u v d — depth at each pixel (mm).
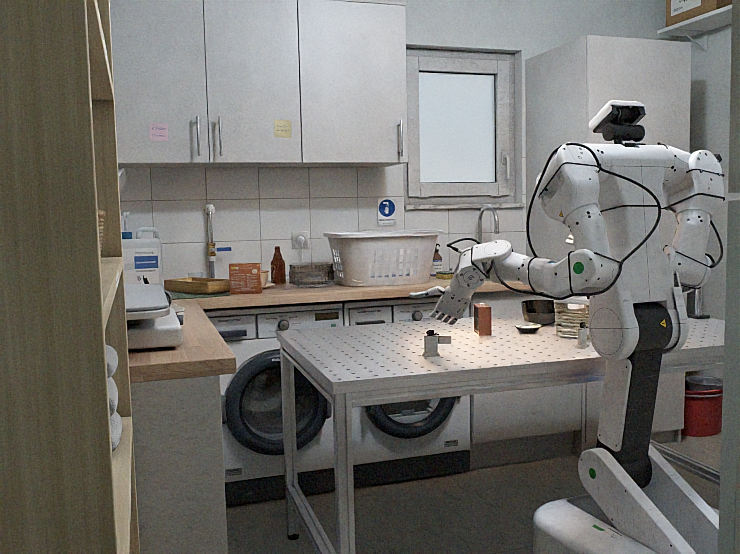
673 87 3522
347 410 1895
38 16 607
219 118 3058
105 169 1506
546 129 3733
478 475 3357
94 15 860
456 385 1984
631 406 1933
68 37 616
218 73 3082
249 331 2993
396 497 3121
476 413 3333
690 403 3816
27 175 615
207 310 2974
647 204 1907
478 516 2908
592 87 3379
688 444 3717
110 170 1509
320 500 3106
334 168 3618
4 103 605
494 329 2623
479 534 2746
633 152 1902
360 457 3201
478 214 3890
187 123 3060
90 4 815
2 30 599
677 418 3704
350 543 1931
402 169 3732
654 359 1925
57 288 630
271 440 3039
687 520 1895
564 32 3960
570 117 3523
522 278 1873
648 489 2022
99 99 1476
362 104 3294
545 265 1815
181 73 3035
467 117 3916
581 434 3530
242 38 3101
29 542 641
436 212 3812
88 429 648
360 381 1888
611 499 1939
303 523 2428
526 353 2180
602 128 1966
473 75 3906
